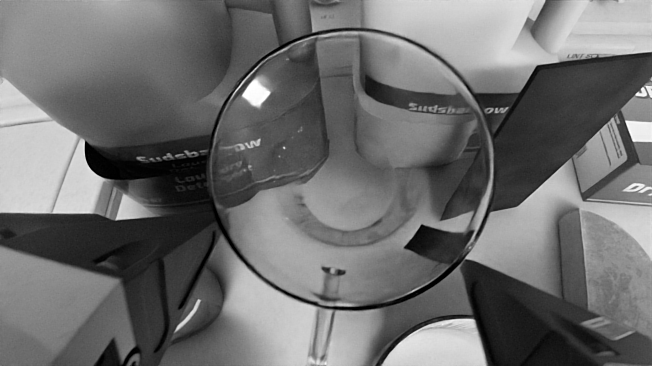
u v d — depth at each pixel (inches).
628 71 5.13
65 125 7.84
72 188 13.23
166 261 2.85
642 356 2.35
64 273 2.07
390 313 9.73
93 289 2.01
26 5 5.20
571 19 7.57
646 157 8.10
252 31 9.10
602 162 9.66
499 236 10.42
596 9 13.27
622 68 5.04
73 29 5.61
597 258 8.58
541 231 10.32
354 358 9.27
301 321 9.91
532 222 10.49
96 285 2.04
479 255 10.22
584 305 8.21
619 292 8.10
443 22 6.82
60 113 7.30
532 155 7.50
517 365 3.03
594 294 8.16
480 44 7.23
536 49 8.36
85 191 13.08
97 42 5.85
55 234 2.71
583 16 13.59
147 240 3.09
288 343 9.65
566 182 10.99
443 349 8.83
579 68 4.94
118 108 7.30
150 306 2.74
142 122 7.83
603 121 6.54
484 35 7.00
